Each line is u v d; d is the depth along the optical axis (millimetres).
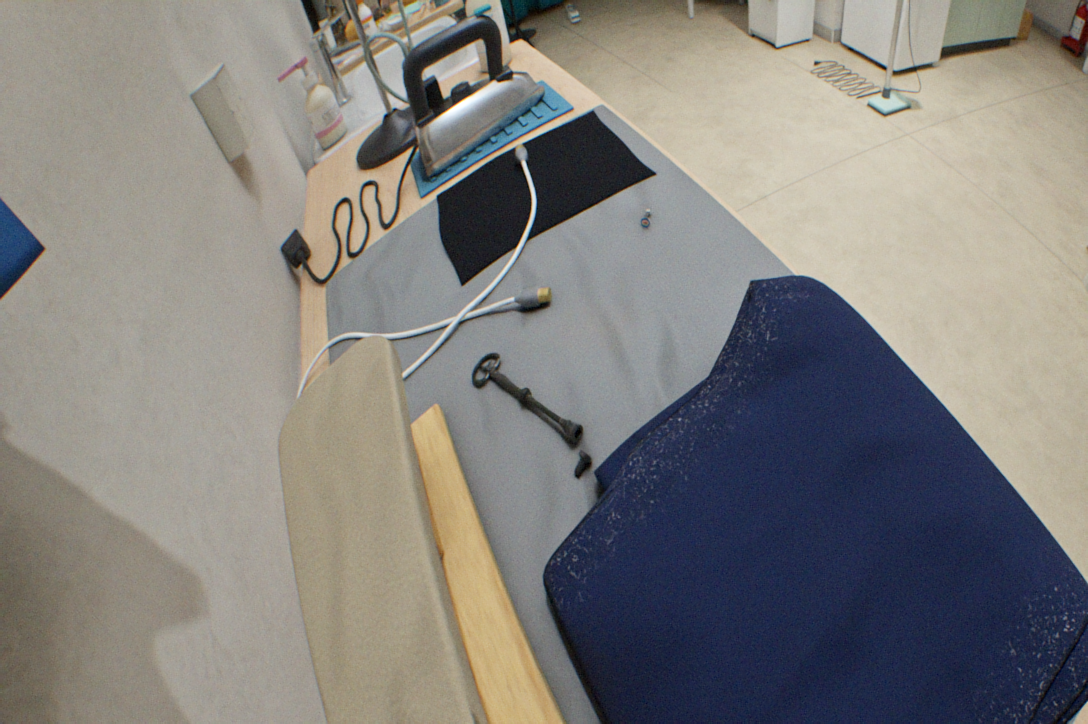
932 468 271
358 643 186
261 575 258
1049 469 1382
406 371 373
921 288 1686
